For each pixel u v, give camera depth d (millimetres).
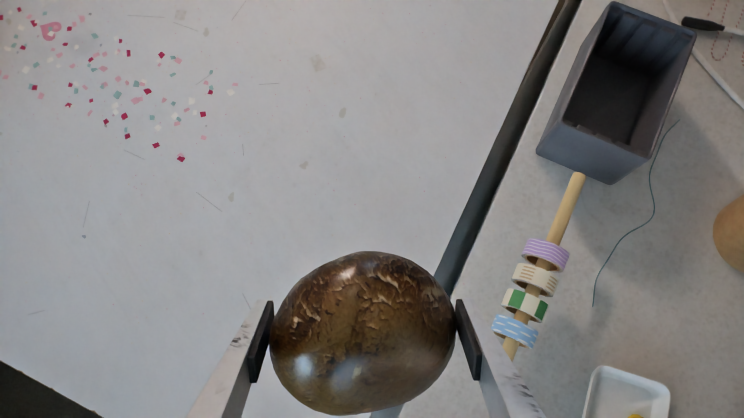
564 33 631
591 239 492
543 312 412
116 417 464
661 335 469
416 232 498
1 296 493
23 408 1342
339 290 142
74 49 556
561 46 557
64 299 491
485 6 556
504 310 478
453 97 531
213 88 540
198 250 499
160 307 487
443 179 510
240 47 552
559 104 490
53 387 472
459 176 511
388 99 533
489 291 483
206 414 115
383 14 557
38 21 565
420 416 458
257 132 528
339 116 529
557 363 466
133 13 565
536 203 502
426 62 542
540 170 510
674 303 476
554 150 488
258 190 512
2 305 491
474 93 532
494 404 128
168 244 502
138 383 471
